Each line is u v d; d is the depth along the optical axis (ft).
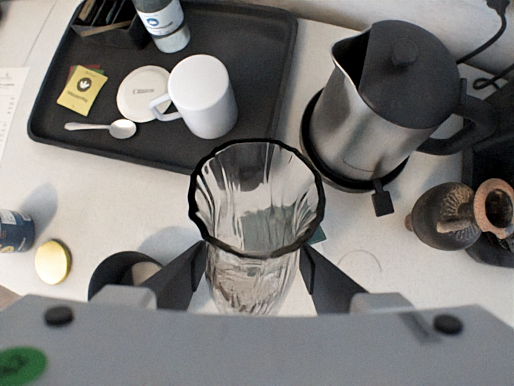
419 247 1.294
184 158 1.394
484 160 1.243
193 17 1.527
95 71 1.491
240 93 1.436
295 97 1.437
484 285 1.244
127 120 1.417
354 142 0.972
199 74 1.122
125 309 0.188
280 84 1.367
